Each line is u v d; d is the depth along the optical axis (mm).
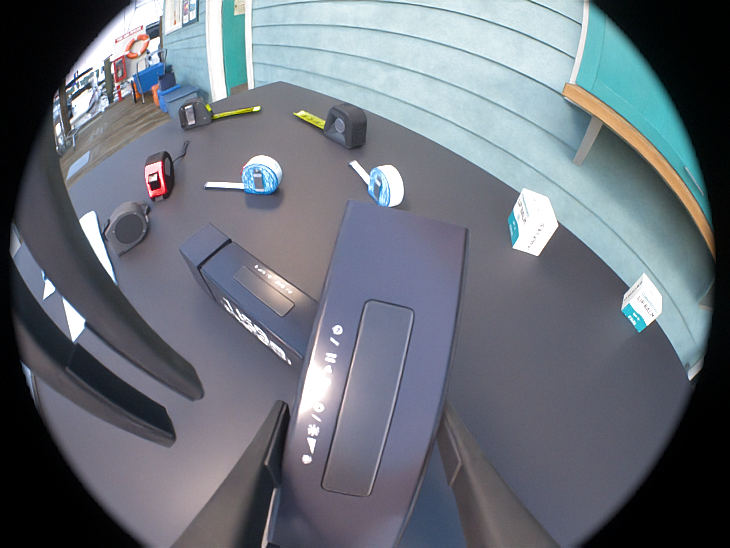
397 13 788
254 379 268
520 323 331
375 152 542
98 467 146
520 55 614
